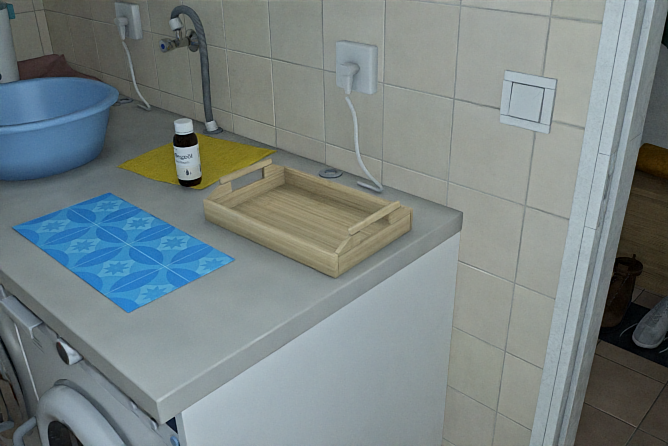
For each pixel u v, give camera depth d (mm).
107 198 1198
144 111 1676
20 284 941
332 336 951
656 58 938
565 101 935
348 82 1161
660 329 2168
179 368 770
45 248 1032
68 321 857
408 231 1071
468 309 1209
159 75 1656
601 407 1940
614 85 873
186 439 783
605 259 1018
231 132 1520
